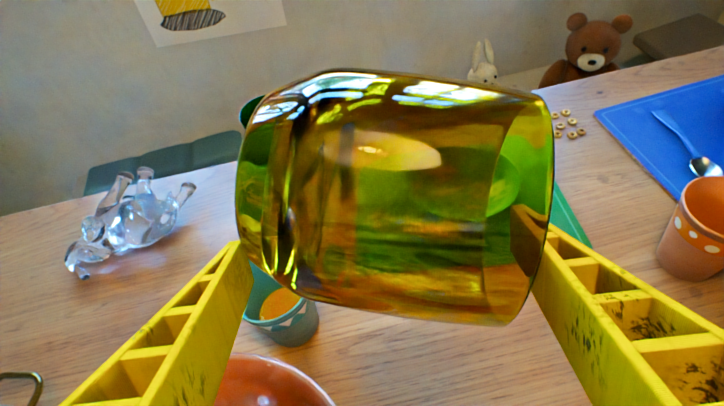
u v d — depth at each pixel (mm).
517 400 387
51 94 994
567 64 972
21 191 1184
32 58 925
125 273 527
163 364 87
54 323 495
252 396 381
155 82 1026
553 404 382
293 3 954
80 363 460
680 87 606
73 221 592
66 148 1111
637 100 600
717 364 76
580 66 910
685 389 78
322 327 453
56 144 1096
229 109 1126
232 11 939
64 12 871
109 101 1038
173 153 1072
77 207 608
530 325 428
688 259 410
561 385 391
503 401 388
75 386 445
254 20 964
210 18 940
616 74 649
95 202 610
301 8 966
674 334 83
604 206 505
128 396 93
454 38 1108
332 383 416
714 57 647
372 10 1005
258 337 454
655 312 86
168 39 954
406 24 1050
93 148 1128
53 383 449
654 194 507
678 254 416
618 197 510
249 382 378
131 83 1015
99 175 1055
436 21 1061
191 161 1056
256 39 999
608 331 79
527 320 432
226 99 1102
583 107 613
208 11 928
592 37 879
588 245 469
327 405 334
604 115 589
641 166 533
